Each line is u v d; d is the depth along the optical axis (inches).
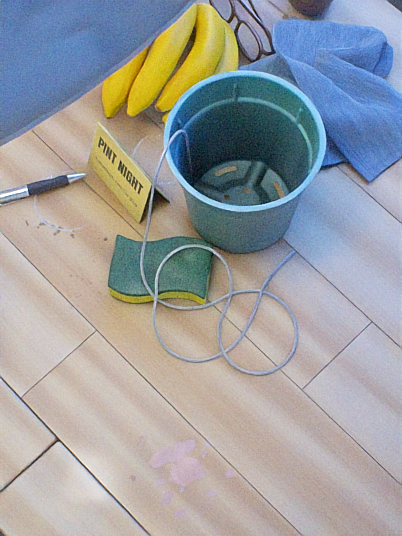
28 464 45.86
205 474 45.59
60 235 49.83
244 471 45.62
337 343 47.72
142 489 45.37
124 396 46.92
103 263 49.28
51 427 46.43
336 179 50.75
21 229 49.97
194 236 49.73
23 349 47.78
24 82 15.15
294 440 46.10
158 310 48.40
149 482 45.48
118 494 45.30
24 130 15.73
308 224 49.90
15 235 49.86
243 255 49.35
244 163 51.05
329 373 47.20
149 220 45.84
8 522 44.87
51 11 14.42
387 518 44.75
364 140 50.70
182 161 47.42
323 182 50.70
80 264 49.28
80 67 15.72
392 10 54.37
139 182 48.29
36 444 46.15
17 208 50.38
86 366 47.45
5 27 14.09
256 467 45.68
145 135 51.75
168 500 45.16
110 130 51.88
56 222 50.08
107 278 49.01
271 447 45.99
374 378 47.08
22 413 46.67
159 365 47.44
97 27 15.34
